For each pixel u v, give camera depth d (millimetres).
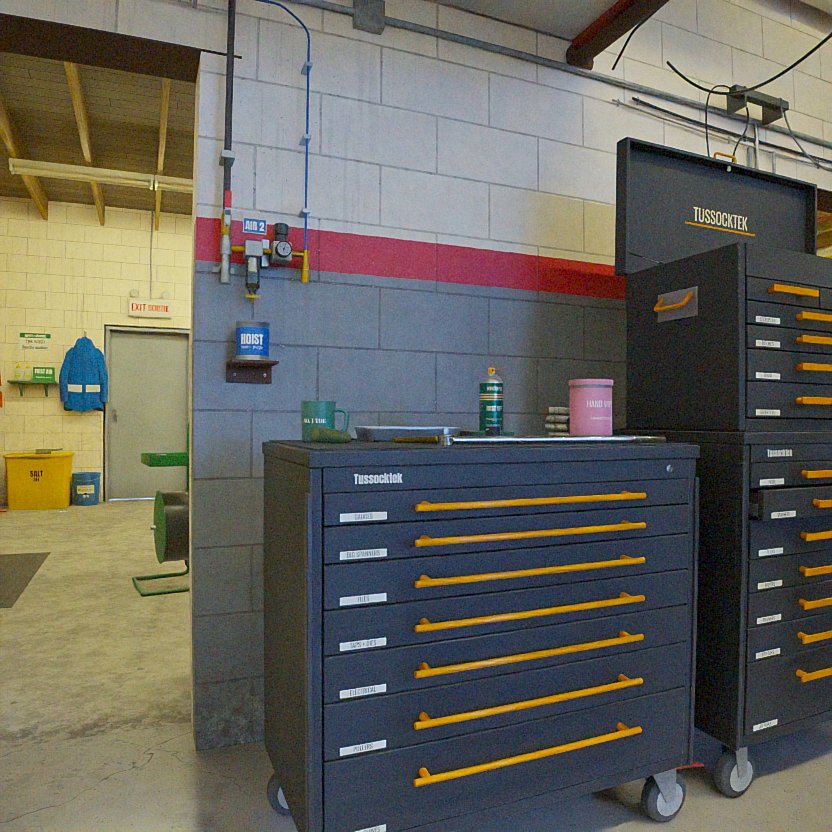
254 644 1956
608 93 2478
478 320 2254
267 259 1936
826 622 1717
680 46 2628
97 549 4802
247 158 1945
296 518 1265
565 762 1380
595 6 2181
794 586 1667
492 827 1539
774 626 1635
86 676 2422
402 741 1232
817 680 1706
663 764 1495
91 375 7371
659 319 1867
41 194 6807
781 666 1647
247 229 1942
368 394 2098
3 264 7121
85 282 7458
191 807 1602
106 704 2186
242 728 1941
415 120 2160
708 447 1693
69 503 7224
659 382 1871
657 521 1476
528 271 2334
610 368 2478
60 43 1824
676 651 1502
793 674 1666
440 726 1263
